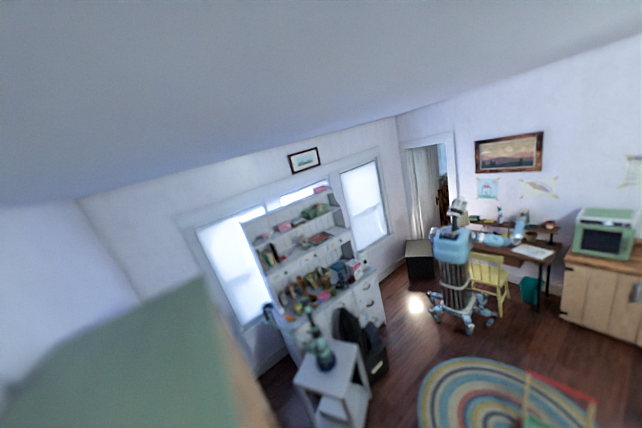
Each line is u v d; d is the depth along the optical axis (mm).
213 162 1952
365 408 1926
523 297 2584
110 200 1725
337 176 2898
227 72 298
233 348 952
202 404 464
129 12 159
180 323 764
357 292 2451
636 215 1772
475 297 2566
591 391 1733
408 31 338
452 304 2417
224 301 2296
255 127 792
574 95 1921
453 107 2703
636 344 1921
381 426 1886
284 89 447
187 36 203
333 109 906
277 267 2202
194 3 168
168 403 487
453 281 2302
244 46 247
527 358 2062
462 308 2379
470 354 2231
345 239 2587
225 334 902
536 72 2048
